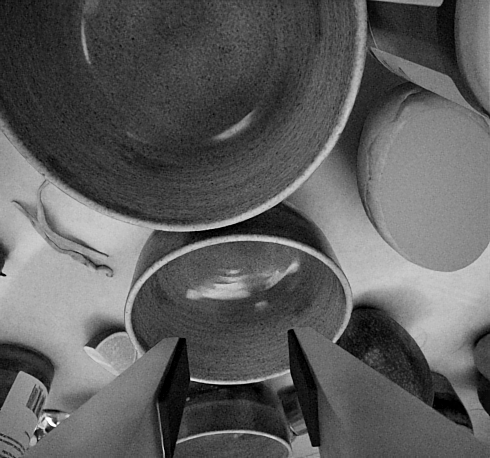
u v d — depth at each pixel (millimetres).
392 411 62
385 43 105
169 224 138
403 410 62
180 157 172
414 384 243
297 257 226
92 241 227
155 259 152
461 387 392
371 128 155
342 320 186
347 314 181
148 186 155
